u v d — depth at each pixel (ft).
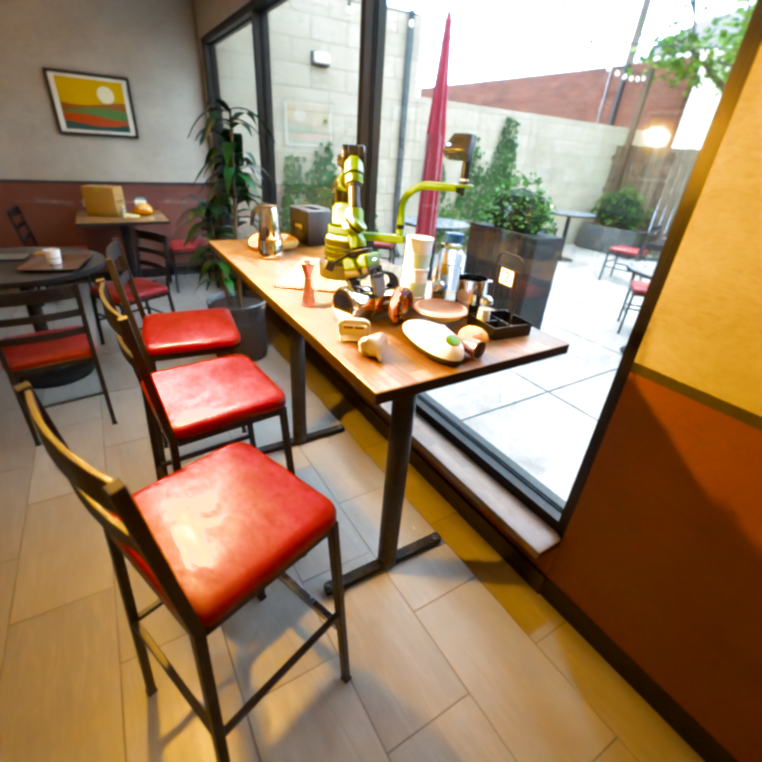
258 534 2.828
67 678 4.175
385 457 7.534
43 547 5.460
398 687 4.292
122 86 13.105
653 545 3.906
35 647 4.405
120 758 3.666
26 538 5.562
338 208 4.562
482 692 4.295
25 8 11.442
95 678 4.190
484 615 5.033
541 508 5.108
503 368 3.301
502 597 5.257
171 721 3.919
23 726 3.819
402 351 3.293
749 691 3.451
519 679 4.424
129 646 4.475
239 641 4.594
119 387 8.996
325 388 9.512
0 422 7.681
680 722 4.020
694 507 3.527
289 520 2.960
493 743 3.922
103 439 7.464
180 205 15.396
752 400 3.037
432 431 6.599
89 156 13.470
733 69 2.810
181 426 3.867
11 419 7.780
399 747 3.853
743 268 2.929
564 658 4.639
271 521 2.930
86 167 13.552
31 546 5.461
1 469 6.641
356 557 5.660
